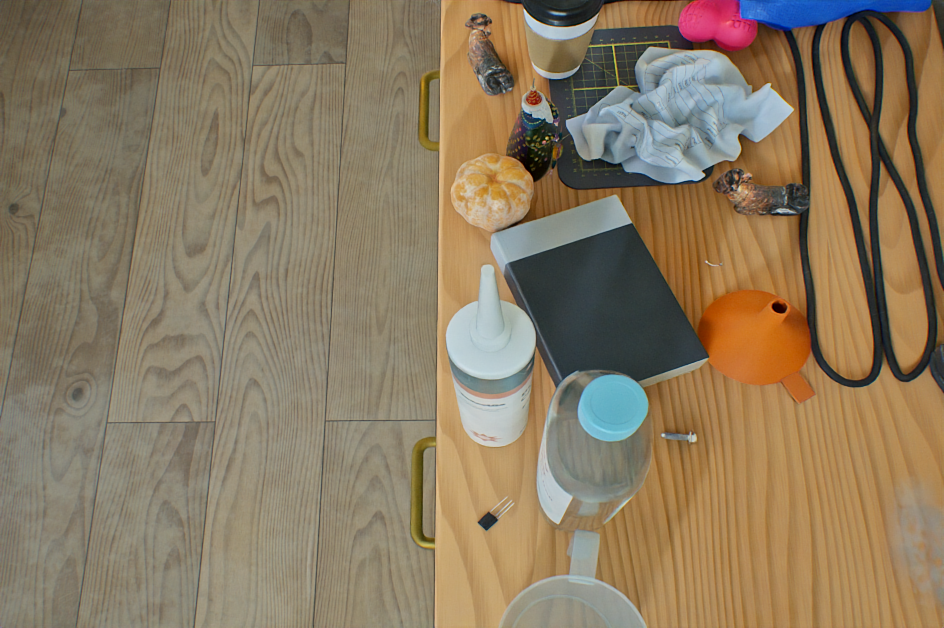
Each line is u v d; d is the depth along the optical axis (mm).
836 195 782
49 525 1549
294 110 1847
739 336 707
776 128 809
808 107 816
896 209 774
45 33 1950
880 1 820
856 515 680
